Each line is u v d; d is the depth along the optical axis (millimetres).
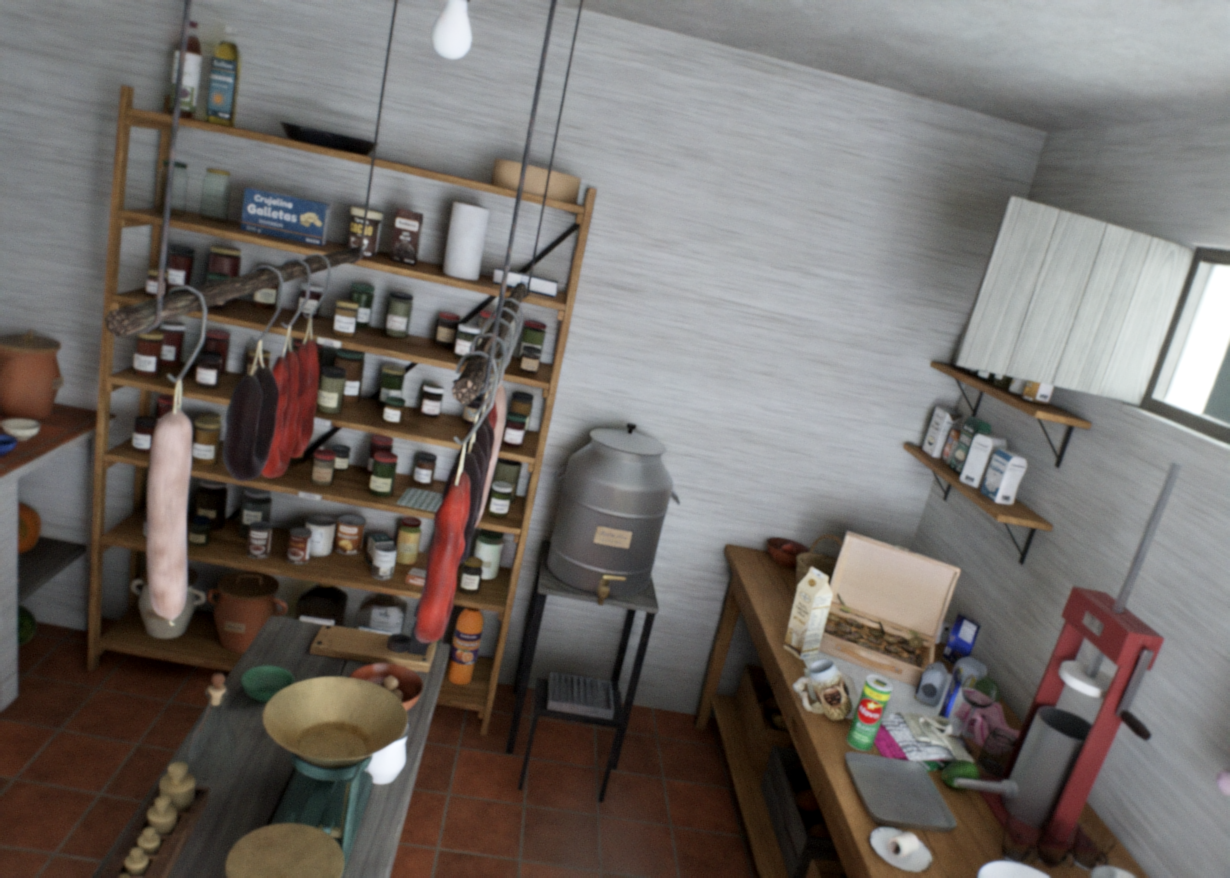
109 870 1206
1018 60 2165
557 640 3477
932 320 3179
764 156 2976
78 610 3194
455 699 3140
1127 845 2014
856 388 3238
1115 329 2246
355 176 2920
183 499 1053
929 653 2717
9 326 2993
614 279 3069
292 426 1500
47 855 2235
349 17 2775
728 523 3370
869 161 3001
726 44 2846
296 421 1532
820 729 2222
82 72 2769
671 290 3091
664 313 3114
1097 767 1886
